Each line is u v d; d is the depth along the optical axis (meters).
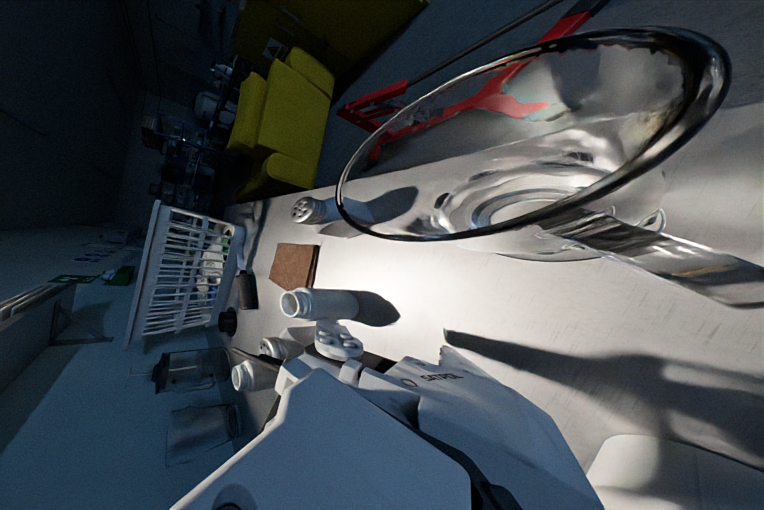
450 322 0.147
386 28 1.195
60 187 2.886
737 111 0.082
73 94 2.695
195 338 0.757
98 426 0.404
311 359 0.082
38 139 2.272
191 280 0.546
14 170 2.052
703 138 0.086
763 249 0.074
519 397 0.056
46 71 2.163
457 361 0.088
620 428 0.089
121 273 1.132
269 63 1.579
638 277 0.092
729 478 0.063
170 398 0.492
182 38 3.565
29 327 0.482
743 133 0.080
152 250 0.476
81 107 2.941
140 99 5.309
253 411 0.358
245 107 1.289
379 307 0.195
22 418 0.396
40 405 0.426
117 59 3.702
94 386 0.490
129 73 4.403
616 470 0.068
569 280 0.107
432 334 0.155
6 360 0.428
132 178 5.659
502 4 0.787
